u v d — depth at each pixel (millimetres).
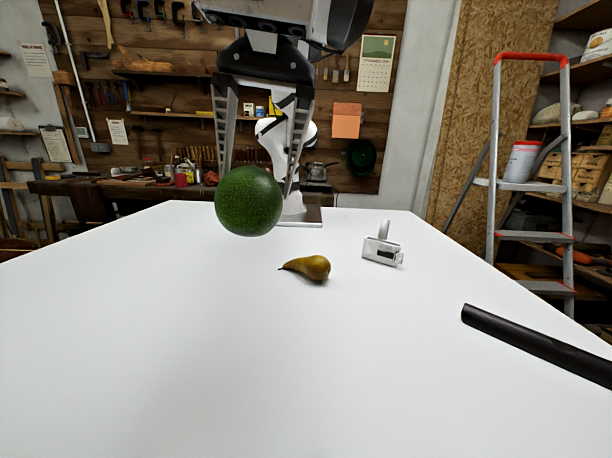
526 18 1536
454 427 266
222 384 301
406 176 2202
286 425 260
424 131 2057
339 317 430
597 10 1392
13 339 353
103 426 252
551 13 1528
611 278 1214
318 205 1172
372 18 1761
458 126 1696
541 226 1761
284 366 330
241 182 201
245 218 200
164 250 659
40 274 519
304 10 170
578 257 1350
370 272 592
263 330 392
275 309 443
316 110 1995
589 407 294
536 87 1630
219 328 392
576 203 1370
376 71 1880
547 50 1667
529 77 1616
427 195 2064
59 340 355
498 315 455
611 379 317
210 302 454
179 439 244
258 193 203
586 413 287
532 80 1620
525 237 1088
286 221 903
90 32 1828
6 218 2441
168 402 278
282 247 713
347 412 276
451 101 1674
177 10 1767
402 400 292
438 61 1868
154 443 240
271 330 393
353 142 2003
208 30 1808
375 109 1983
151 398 281
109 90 1954
